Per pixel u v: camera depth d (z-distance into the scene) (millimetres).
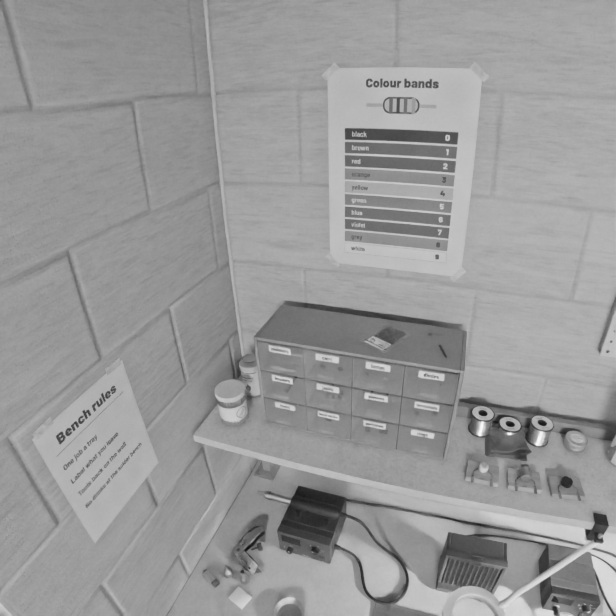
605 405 934
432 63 720
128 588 805
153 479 866
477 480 841
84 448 665
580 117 683
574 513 760
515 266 854
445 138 778
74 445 643
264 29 776
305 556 1102
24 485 553
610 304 823
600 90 652
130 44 624
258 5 755
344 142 843
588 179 728
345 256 968
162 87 719
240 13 772
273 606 984
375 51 739
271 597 1005
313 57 777
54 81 511
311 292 1044
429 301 957
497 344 953
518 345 937
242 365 1070
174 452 935
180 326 904
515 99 705
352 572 1065
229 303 1101
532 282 858
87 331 649
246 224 1008
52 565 610
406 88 755
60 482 618
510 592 990
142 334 786
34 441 565
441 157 798
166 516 925
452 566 965
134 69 645
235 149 923
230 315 1115
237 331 1172
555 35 635
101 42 569
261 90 844
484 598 750
